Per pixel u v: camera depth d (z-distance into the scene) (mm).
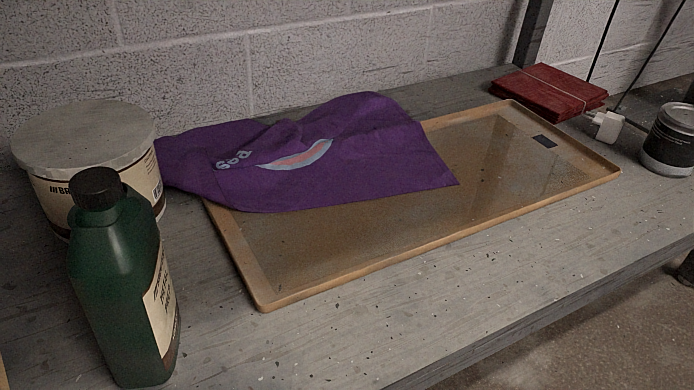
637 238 726
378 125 922
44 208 627
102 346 455
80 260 392
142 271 419
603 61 1453
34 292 591
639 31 1454
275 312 588
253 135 876
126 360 468
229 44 870
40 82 759
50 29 725
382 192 764
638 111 1480
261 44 900
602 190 812
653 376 802
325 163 809
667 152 829
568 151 892
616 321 884
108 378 512
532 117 969
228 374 523
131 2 757
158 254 466
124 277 403
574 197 793
